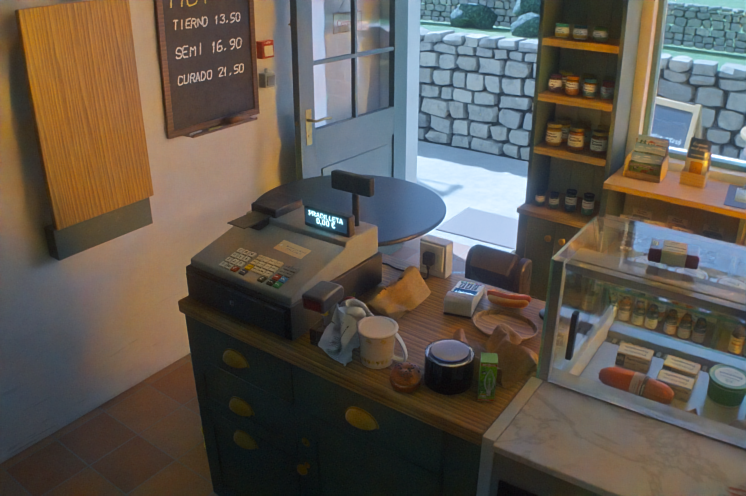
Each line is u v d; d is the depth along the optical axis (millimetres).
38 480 2385
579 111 3372
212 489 2397
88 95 2352
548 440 1363
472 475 1487
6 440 2460
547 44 3084
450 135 6661
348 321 1591
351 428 1657
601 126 3246
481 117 6342
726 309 1245
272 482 1985
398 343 1712
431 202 3084
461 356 1493
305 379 1698
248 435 1951
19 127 2250
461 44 6265
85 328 2688
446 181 5636
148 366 3029
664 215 3286
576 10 3203
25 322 2441
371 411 1591
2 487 2334
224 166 3153
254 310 1735
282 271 1760
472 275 3339
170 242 2981
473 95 6365
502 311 1827
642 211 3223
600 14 3141
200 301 1905
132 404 2850
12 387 2444
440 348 1522
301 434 1793
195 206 3058
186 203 3008
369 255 1934
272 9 3162
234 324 1791
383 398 1530
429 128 6841
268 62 3230
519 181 5650
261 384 1822
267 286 1723
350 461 1720
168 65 2725
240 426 1964
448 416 1441
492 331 1754
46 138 2248
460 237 4559
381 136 3886
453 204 5137
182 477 2449
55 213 2340
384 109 3846
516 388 1532
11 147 2241
